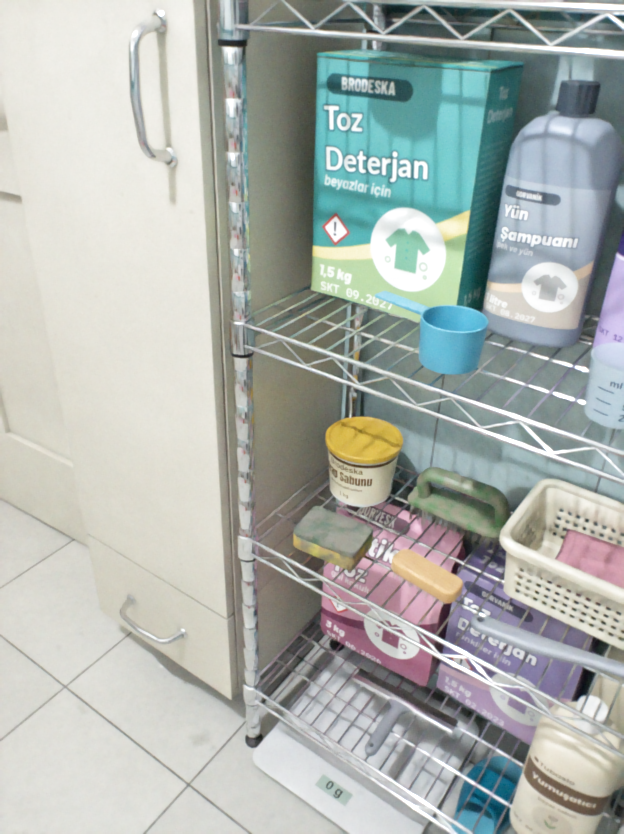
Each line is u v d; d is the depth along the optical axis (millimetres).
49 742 1272
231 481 1001
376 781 1083
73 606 1546
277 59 793
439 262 793
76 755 1252
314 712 1309
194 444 976
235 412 904
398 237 811
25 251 1340
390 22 864
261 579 1173
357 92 766
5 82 887
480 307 871
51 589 1587
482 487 981
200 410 936
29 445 1636
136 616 1316
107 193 862
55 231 957
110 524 1222
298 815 1171
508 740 1297
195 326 870
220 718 1321
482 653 1094
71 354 1065
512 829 1160
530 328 783
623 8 481
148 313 914
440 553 998
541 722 899
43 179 925
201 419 943
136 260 883
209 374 894
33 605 1546
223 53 684
